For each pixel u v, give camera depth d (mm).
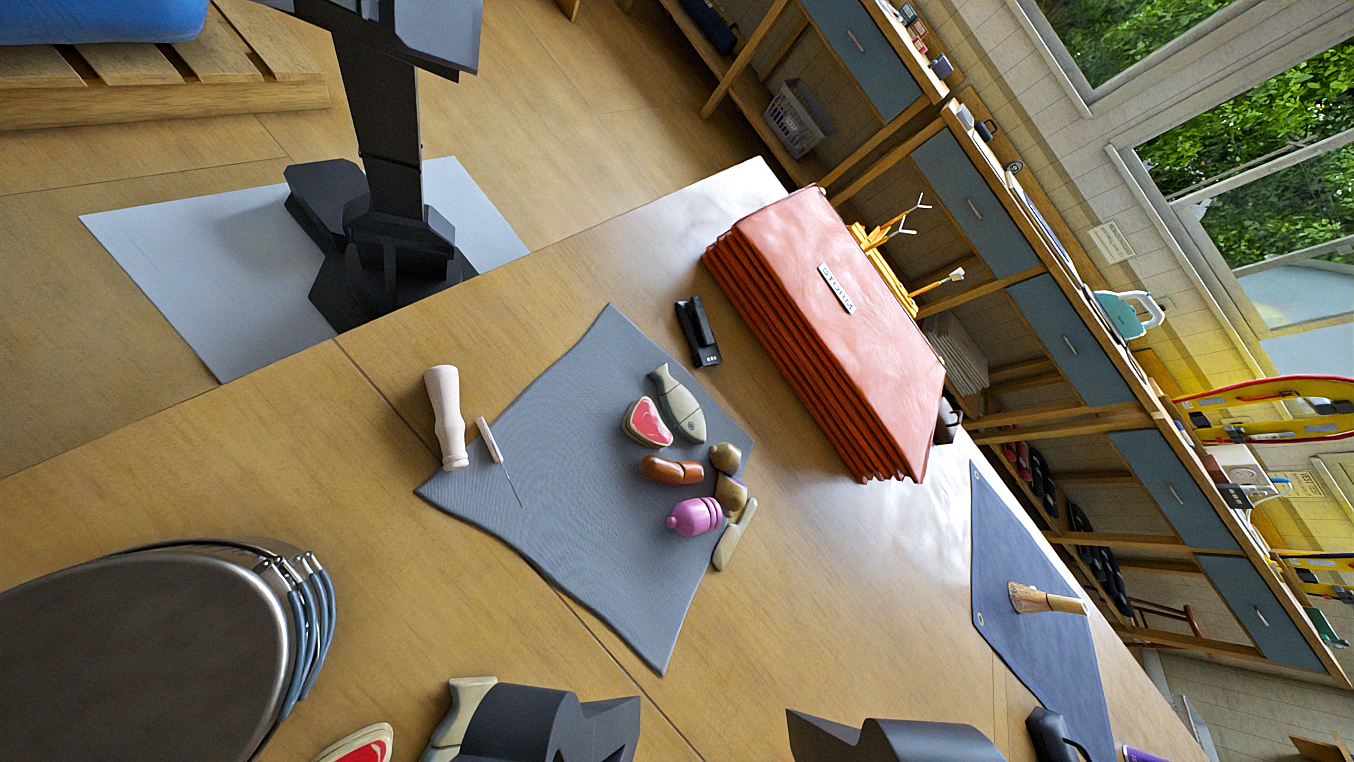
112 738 148
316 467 282
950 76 1841
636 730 118
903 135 2084
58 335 618
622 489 408
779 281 561
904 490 724
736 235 578
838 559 553
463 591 302
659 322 533
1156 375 1973
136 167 748
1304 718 2239
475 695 273
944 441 853
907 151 1689
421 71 1213
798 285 580
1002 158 1885
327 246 459
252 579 183
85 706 148
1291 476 1881
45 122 692
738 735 379
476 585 308
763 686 414
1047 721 653
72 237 666
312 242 459
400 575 285
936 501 776
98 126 739
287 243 445
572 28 1783
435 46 125
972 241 1709
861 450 620
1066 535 2224
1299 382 1530
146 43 733
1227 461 1867
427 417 334
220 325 387
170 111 795
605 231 542
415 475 313
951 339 2071
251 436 270
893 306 771
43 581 153
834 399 602
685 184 1816
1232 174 27091
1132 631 2290
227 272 405
